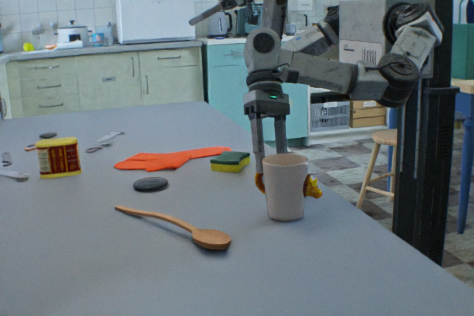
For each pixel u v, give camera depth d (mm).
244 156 1250
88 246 841
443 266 2214
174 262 779
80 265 775
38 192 1116
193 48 3934
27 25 4042
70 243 854
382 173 3537
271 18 1422
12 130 1784
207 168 1247
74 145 1219
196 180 1161
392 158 2897
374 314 619
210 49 3906
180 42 3858
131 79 3867
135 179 1184
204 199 1041
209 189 1099
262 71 959
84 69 3756
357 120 4449
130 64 3837
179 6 3804
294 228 885
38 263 783
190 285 710
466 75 2434
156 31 3806
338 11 1536
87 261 788
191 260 784
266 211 966
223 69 3972
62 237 878
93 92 3815
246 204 1005
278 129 980
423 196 1508
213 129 1659
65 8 4090
